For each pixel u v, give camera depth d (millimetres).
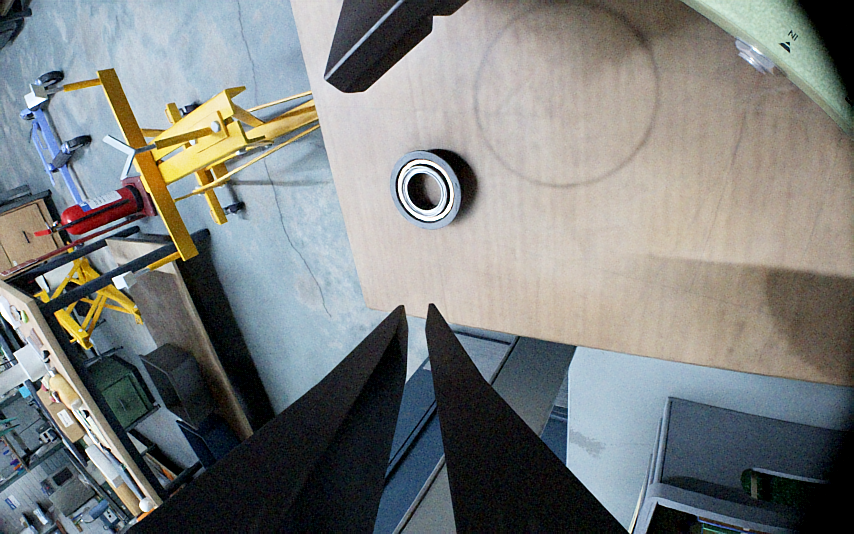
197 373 2231
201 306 2347
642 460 371
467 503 53
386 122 178
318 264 1601
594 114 134
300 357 1998
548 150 148
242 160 1565
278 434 70
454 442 64
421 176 181
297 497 56
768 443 268
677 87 117
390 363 98
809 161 105
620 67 124
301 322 1853
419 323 1449
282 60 1248
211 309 2292
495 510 51
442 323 103
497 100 149
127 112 957
